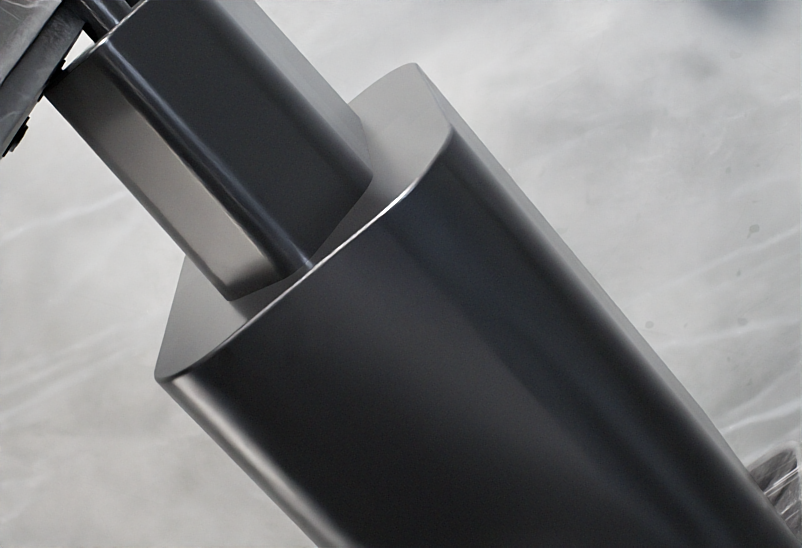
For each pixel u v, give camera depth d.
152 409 0.236
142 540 0.244
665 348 0.244
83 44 0.215
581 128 0.229
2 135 0.081
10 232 0.224
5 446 0.235
